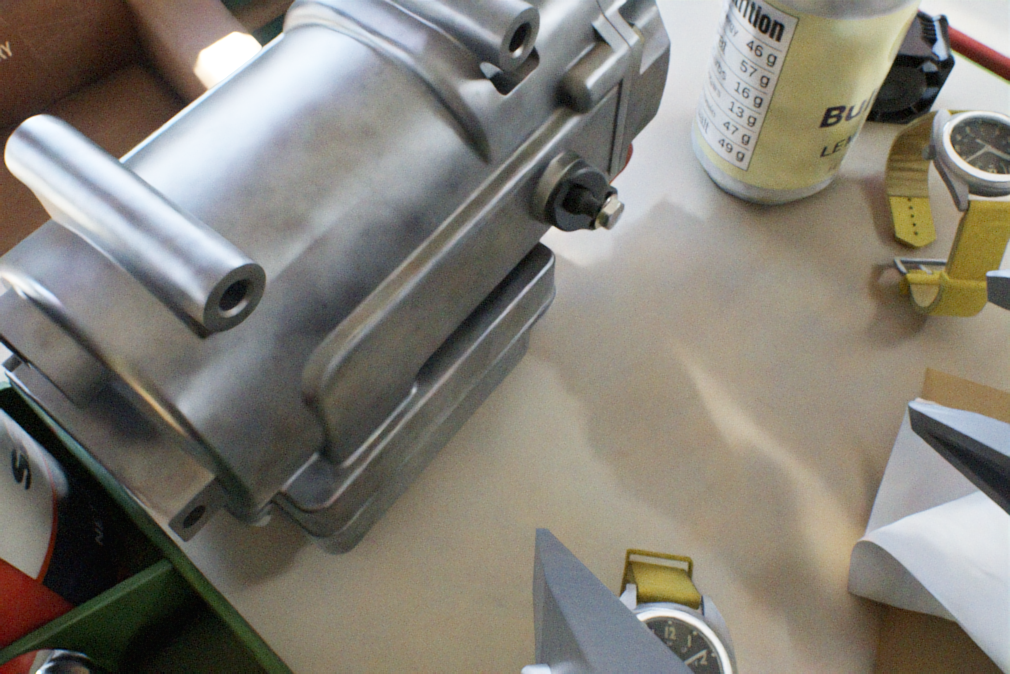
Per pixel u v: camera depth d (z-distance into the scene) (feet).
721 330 1.174
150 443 0.755
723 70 1.129
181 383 0.680
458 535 1.036
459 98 0.783
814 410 1.112
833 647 0.967
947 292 1.078
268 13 3.331
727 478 1.068
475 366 0.955
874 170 1.311
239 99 0.784
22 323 0.694
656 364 1.149
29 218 2.066
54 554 0.810
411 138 0.782
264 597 1.002
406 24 0.800
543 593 0.357
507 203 0.835
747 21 1.045
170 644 0.961
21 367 0.795
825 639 0.971
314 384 0.739
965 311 1.099
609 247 1.245
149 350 0.672
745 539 1.029
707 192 1.294
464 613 0.990
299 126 0.758
